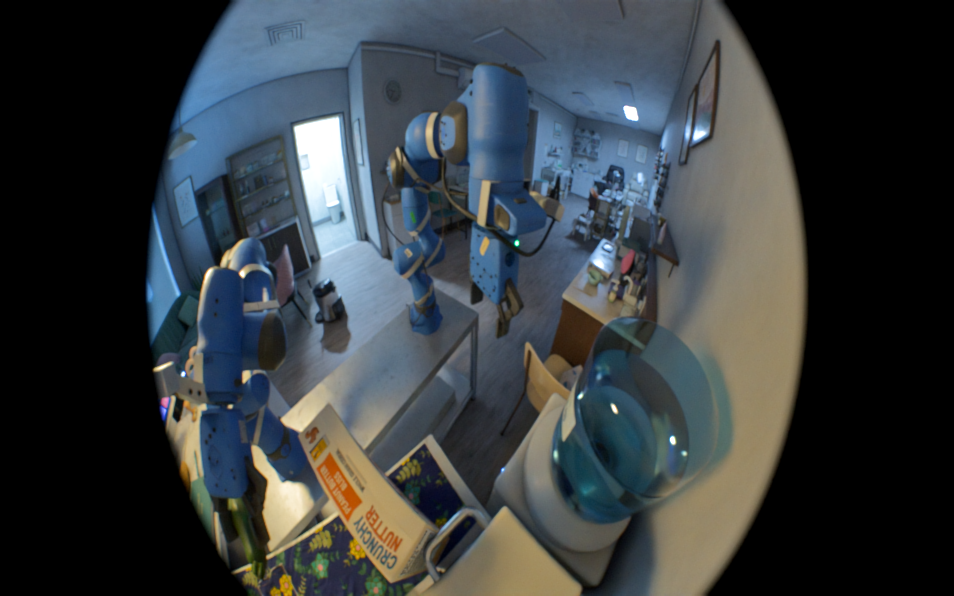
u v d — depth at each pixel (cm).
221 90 80.9
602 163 661.1
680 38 76.4
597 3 93.7
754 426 8.5
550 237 399.4
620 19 99.4
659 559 13.6
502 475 40.0
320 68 196.4
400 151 54.1
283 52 113.2
